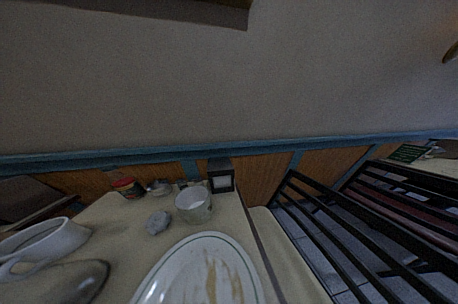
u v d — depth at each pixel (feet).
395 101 1.578
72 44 0.729
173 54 0.849
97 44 0.749
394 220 1.644
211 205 0.964
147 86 0.940
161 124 1.158
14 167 1.093
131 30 0.739
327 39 0.974
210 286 0.569
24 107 0.875
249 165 1.800
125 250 0.751
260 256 0.703
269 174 2.074
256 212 1.792
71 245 0.736
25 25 0.653
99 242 0.804
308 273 1.084
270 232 1.472
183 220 0.966
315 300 0.921
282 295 0.548
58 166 1.172
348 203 0.882
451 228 1.473
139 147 1.234
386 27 1.002
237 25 0.817
